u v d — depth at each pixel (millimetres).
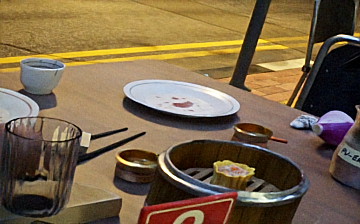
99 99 1011
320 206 762
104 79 1122
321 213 743
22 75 966
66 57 3635
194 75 1252
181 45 4452
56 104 953
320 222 719
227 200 371
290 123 1045
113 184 725
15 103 892
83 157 770
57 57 3603
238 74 3569
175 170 544
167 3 6158
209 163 639
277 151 923
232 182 568
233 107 1040
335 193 808
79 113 933
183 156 618
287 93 3717
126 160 774
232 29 5387
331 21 2753
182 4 6255
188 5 6257
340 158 844
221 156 638
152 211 338
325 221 724
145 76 1185
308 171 867
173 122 967
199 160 633
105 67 1198
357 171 820
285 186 610
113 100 1018
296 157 912
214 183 574
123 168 740
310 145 972
